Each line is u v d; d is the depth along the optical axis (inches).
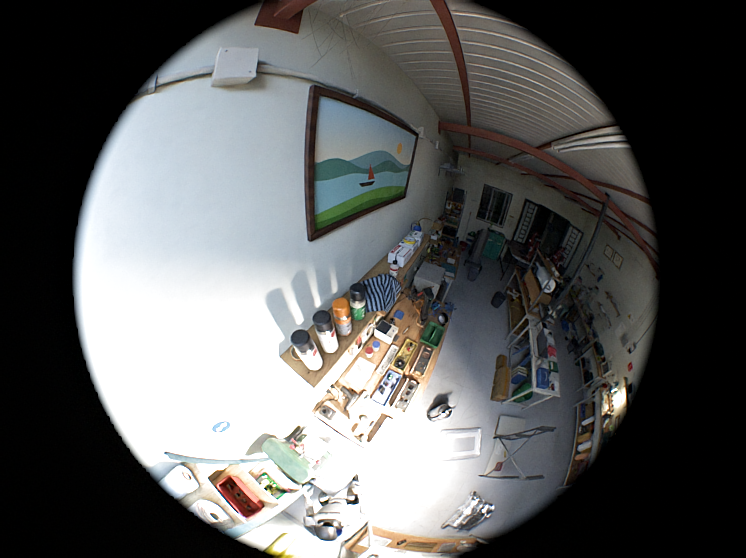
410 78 20.64
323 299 28.18
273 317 19.41
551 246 160.77
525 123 20.29
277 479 17.44
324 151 14.66
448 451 41.73
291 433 33.18
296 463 17.14
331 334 20.75
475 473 28.30
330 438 35.96
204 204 8.33
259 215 13.49
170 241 6.56
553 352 47.02
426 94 28.21
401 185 36.80
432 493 25.31
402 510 19.36
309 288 24.07
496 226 166.21
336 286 30.38
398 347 59.63
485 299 124.08
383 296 31.24
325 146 14.34
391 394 44.68
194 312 9.77
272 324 19.54
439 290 93.51
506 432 39.50
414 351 57.17
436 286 80.53
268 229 15.01
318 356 20.08
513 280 145.73
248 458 17.10
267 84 6.35
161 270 6.25
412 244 45.42
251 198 12.01
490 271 157.93
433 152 54.76
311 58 6.69
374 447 31.32
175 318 7.89
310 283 23.90
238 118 6.82
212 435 10.05
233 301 13.69
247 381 17.11
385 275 32.27
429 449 45.98
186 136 4.07
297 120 11.43
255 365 18.15
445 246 134.19
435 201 87.58
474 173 149.00
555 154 25.03
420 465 39.70
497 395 56.25
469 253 176.59
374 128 18.45
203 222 8.83
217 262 11.14
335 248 26.19
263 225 14.32
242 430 16.25
